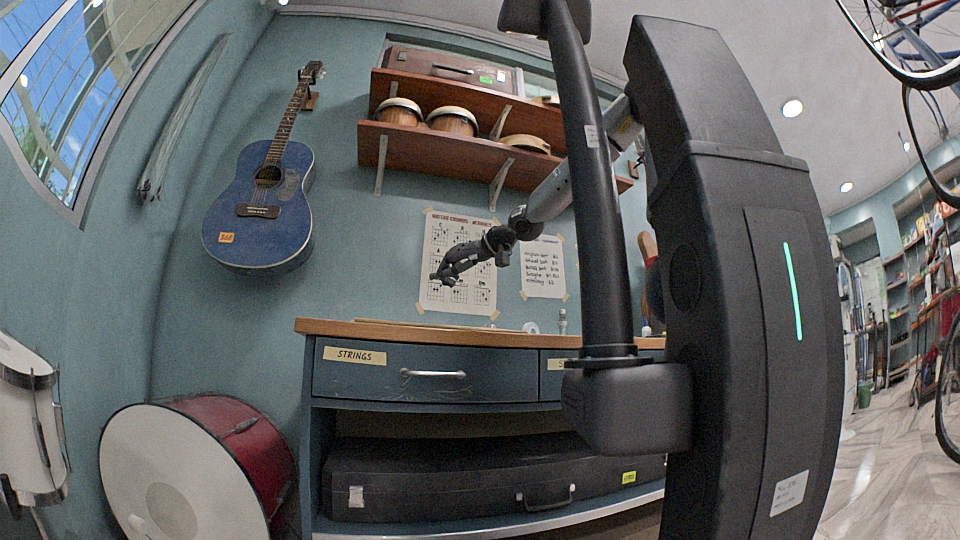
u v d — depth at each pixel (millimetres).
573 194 348
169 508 485
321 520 572
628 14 1391
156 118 727
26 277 231
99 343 583
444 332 651
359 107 1338
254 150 989
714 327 217
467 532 587
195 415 611
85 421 454
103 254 596
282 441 920
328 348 587
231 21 958
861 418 1234
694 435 231
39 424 88
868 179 1759
